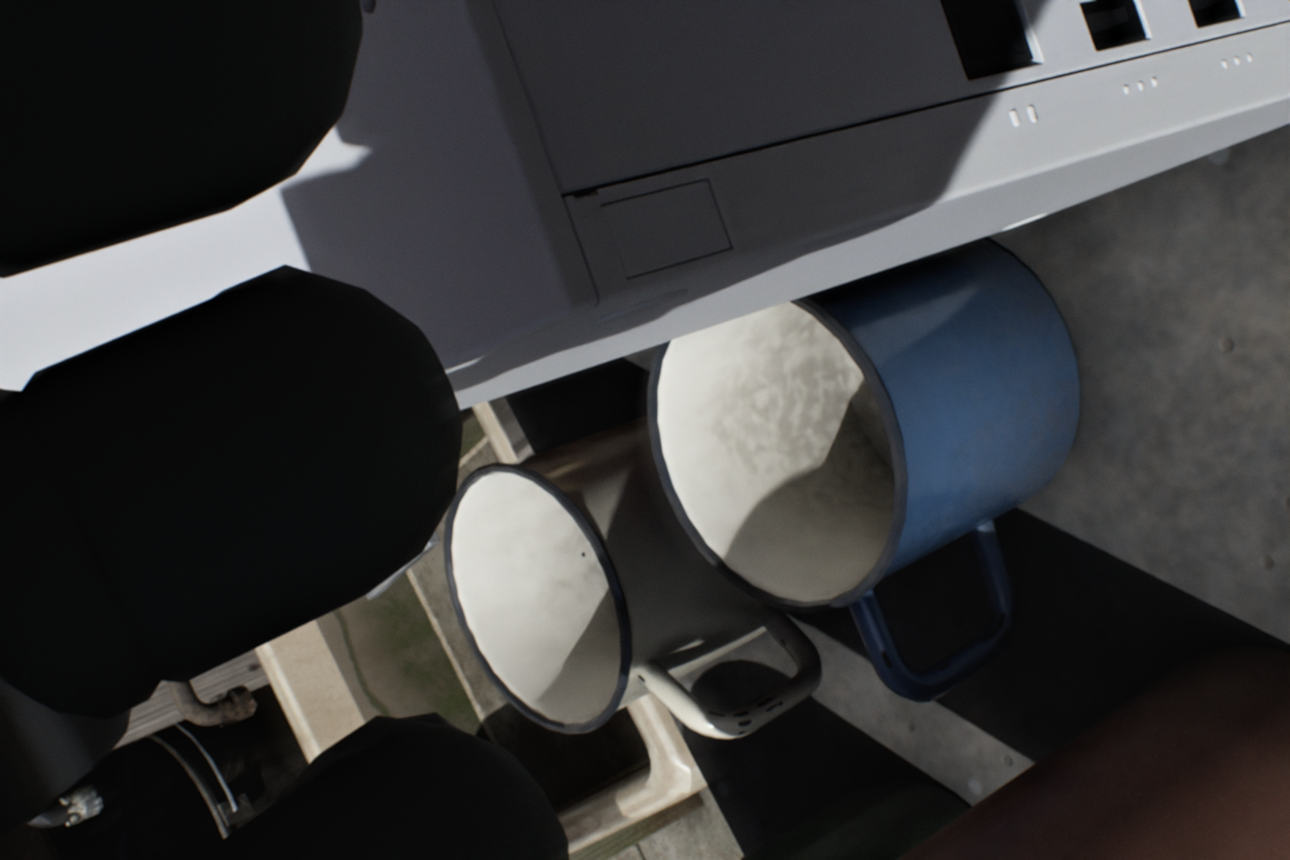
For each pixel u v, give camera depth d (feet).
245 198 0.232
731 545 1.504
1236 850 1.195
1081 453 1.500
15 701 0.243
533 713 1.771
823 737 1.849
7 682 0.242
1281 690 1.340
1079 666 1.566
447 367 0.579
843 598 1.384
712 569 1.697
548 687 1.807
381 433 0.254
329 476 0.250
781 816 1.938
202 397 0.247
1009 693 1.637
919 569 1.679
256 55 0.211
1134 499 1.472
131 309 0.740
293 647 5.978
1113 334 1.443
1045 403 1.437
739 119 0.582
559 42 0.539
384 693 6.087
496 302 0.545
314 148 0.234
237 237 0.656
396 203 0.571
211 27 0.207
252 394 0.248
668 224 0.552
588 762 5.829
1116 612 1.519
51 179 0.207
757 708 1.643
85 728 0.252
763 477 1.569
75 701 0.248
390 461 0.256
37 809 0.244
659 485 1.696
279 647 5.951
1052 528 1.545
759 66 0.593
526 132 0.523
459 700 6.232
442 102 0.537
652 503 1.677
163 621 0.247
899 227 0.719
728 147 0.576
